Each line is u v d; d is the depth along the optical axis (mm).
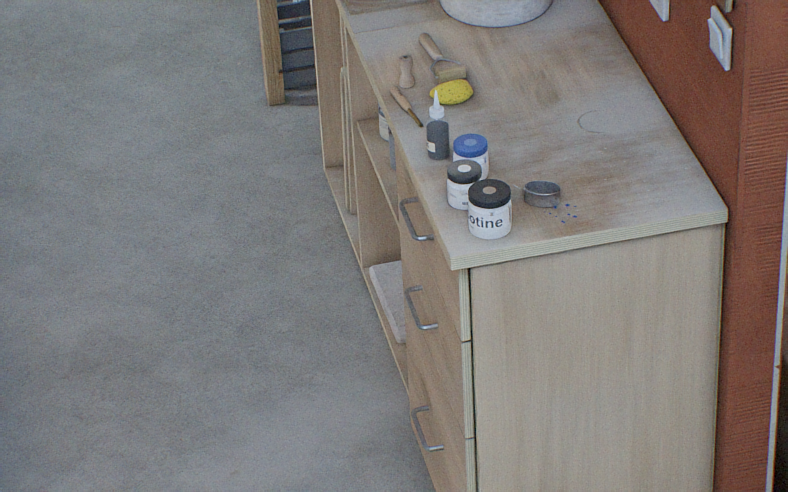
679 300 3941
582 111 4100
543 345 3928
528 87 4174
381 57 4285
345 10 4435
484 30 4348
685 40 3920
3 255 5372
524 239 3788
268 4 5683
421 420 4490
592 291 3884
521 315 3879
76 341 5090
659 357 4005
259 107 5852
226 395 4911
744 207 3805
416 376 4456
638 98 4126
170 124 5805
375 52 4301
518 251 3783
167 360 5019
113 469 4731
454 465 4196
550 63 4239
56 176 5635
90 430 4837
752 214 3818
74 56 6103
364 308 5140
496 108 4121
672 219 3819
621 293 3902
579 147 4005
